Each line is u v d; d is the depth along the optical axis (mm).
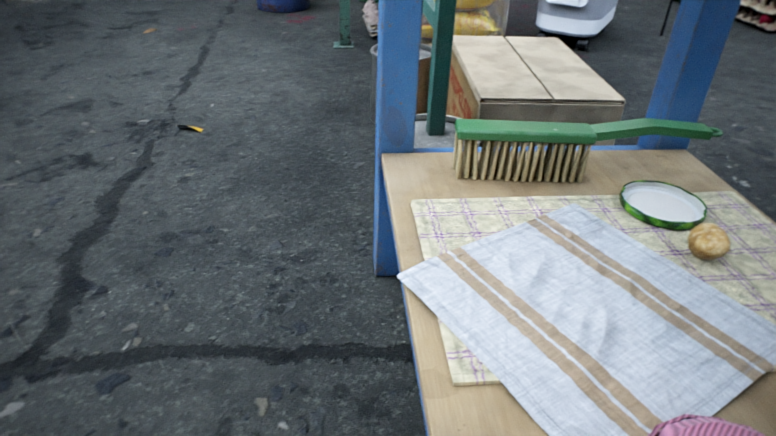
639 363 392
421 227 532
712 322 430
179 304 723
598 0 1665
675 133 590
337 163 1068
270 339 675
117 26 1870
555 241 516
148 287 749
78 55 1593
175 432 562
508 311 434
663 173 650
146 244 831
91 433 559
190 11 2074
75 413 578
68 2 2149
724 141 1207
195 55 1619
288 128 1199
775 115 1345
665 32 2003
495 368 385
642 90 1469
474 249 502
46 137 1132
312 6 2192
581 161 621
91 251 813
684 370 388
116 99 1316
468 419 355
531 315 431
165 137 1146
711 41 632
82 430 561
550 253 500
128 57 1588
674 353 401
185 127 1190
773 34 2022
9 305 712
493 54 1041
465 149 619
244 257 811
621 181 630
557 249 506
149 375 623
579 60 1025
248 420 577
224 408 589
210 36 1793
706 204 585
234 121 1223
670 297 454
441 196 590
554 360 392
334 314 715
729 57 1756
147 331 680
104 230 859
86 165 1035
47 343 659
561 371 384
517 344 405
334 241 851
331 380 625
